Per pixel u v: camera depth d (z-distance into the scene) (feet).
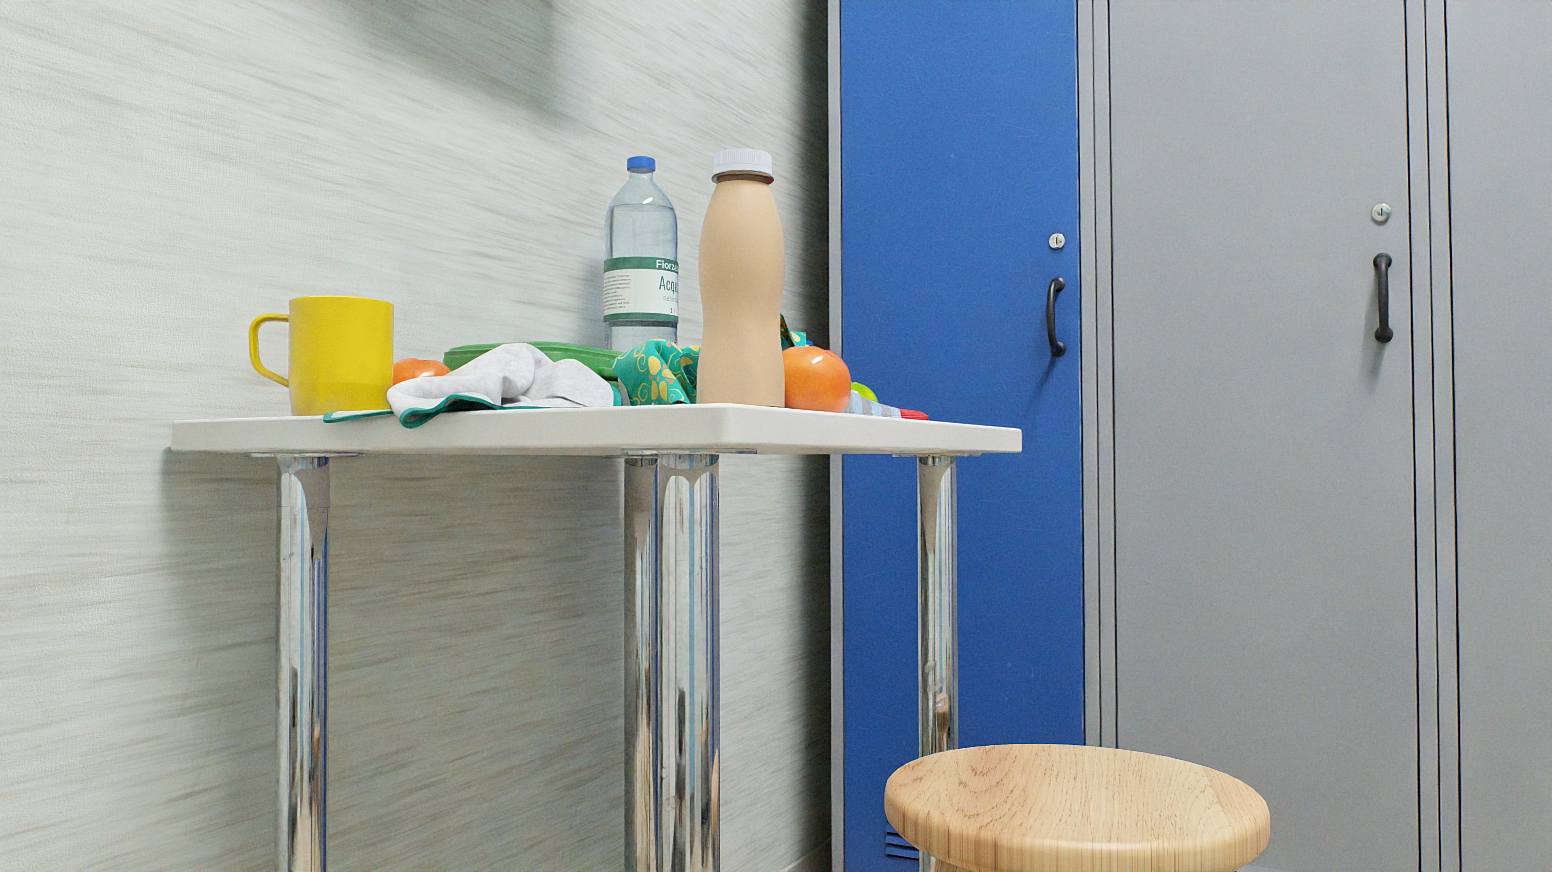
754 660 5.780
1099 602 5.203
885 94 5.713
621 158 4.828
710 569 2.466
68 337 2.775
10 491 2.651
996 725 5.391
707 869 2.442
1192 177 5.044
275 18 3.314
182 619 3.030
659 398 3.116
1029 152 5.377
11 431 2.655
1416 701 4.612
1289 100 4.871
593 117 4.659
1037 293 5.346
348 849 3.504
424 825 3.783
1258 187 4.920
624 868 4.396
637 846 4.355
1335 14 4.796
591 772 4.583
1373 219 4.716
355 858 3.527
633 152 4.906
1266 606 4.871
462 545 3.961
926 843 2.779
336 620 3.479
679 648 2.442
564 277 4.479
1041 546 5.313
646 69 5.002
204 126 3.108
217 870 3.108
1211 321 4.996
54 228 2.749
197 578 3.071
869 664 5.688
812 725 6.351
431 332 3.847
